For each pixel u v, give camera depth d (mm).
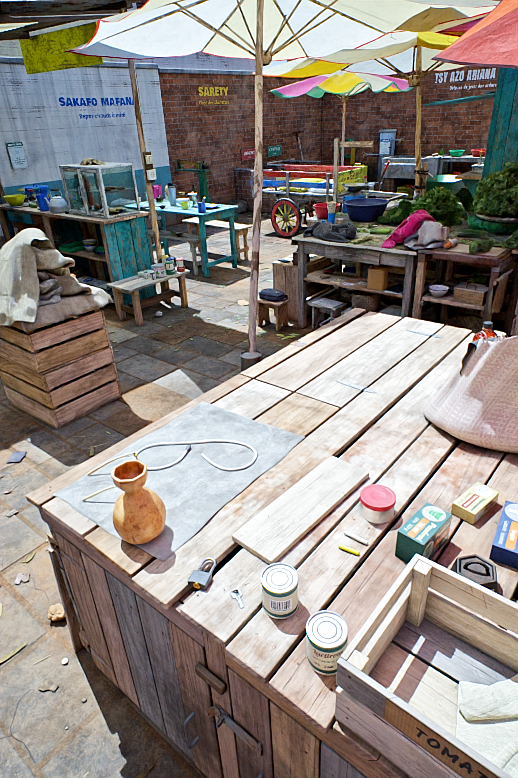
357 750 843
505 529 1177
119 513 1199
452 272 3996
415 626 1007
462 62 2489
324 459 1516
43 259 2831
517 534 1162
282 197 7594
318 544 1236
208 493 1401
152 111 8024
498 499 1331
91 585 1413
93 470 1494
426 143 10197
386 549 1198
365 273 5151
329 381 1948
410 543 1129
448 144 9953
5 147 6529
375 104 10522
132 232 4833
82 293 3032
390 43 3980
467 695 880
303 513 1292
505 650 917
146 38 3827
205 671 1111
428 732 713
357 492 1379
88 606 1506
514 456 1488
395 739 773
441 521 1162
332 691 915
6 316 2846
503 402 1458
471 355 1484
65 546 1419
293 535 1227
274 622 1041
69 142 7142
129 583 1223
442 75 9560
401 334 2316
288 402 1822
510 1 2595
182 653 1179
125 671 1531
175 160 8611
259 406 1807
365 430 1683
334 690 916
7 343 3105
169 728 1479
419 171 5006
